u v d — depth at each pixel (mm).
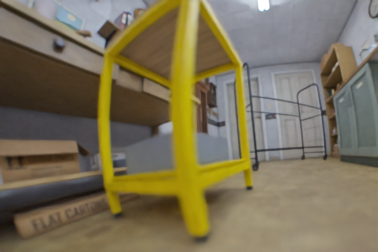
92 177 579
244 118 578
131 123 881
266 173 1103
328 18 1169
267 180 812
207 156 409
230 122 2955
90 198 329
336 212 302
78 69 212
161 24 244
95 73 269
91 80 282
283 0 968
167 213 385
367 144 912
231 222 320
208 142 417
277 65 2484
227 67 555
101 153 288
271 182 745
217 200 506
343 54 1364
